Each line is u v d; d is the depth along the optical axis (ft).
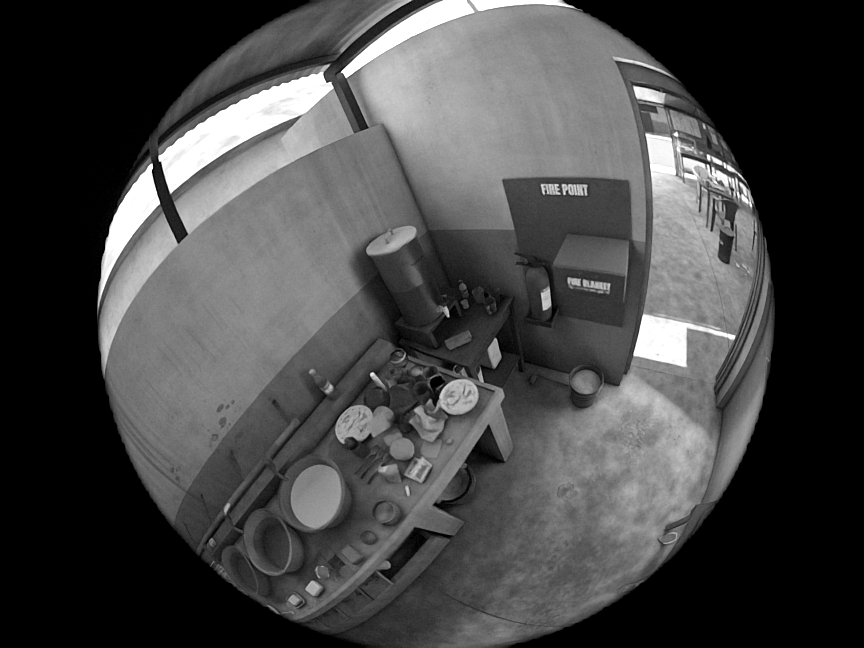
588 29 1.223
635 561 2.153
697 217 8.829
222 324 3.084
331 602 1.778
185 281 2.514
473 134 3.768
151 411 2.004
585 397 5.114
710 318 5.259
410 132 4.340
